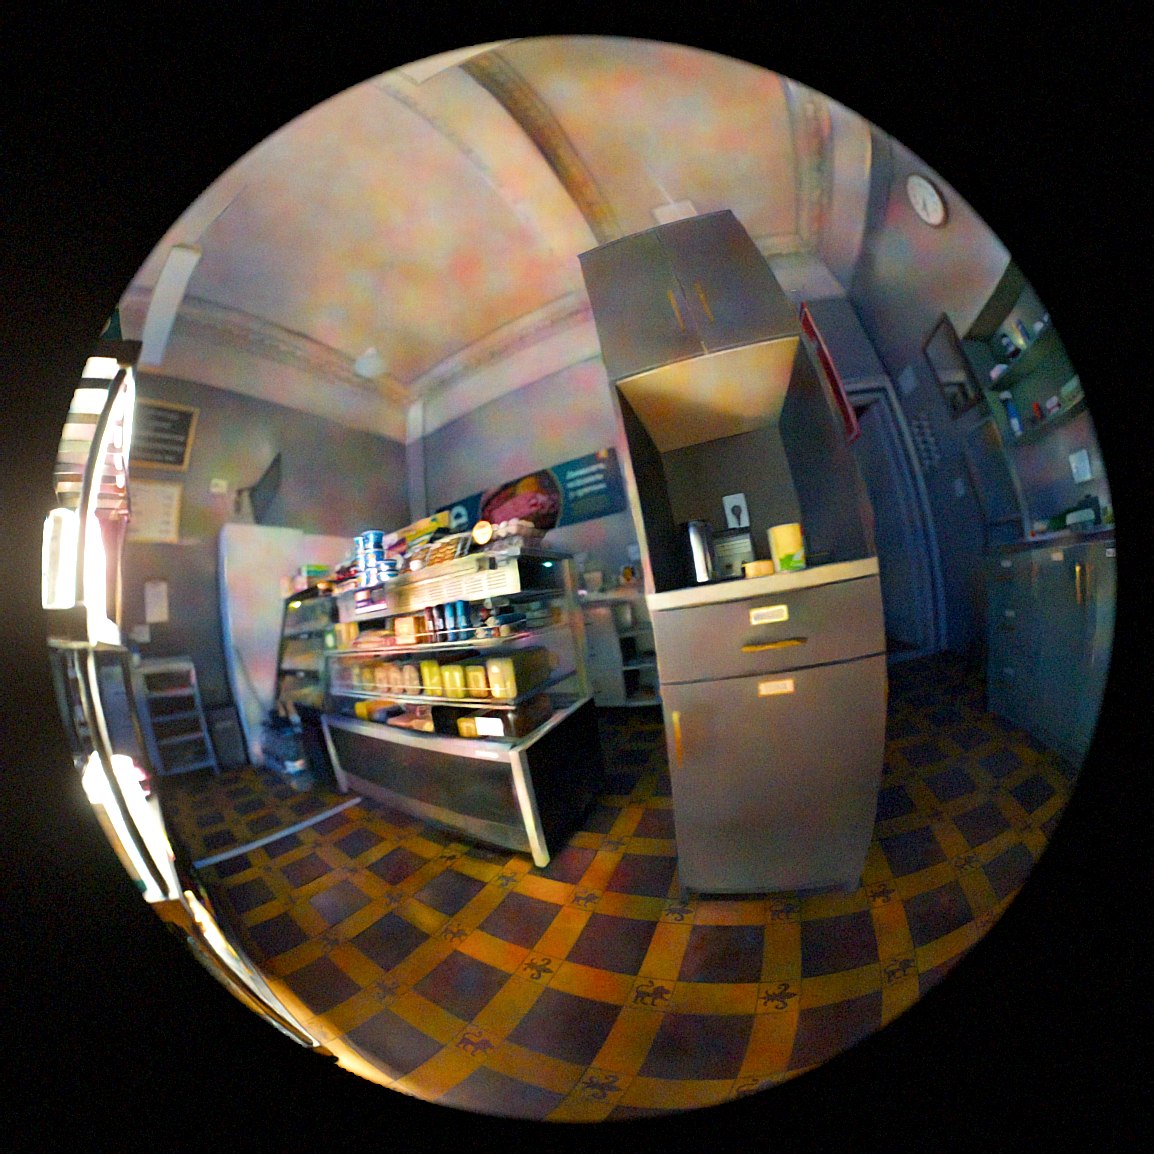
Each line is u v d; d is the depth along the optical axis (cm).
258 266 146.7
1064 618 41.4
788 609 65.8
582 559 310.3
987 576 97.1
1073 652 33.7
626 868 96.1
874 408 234.4
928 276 94.0
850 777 58.1
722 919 64.4
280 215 110.4
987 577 97.2
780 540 70.4
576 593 163.2
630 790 149.8
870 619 58.2
